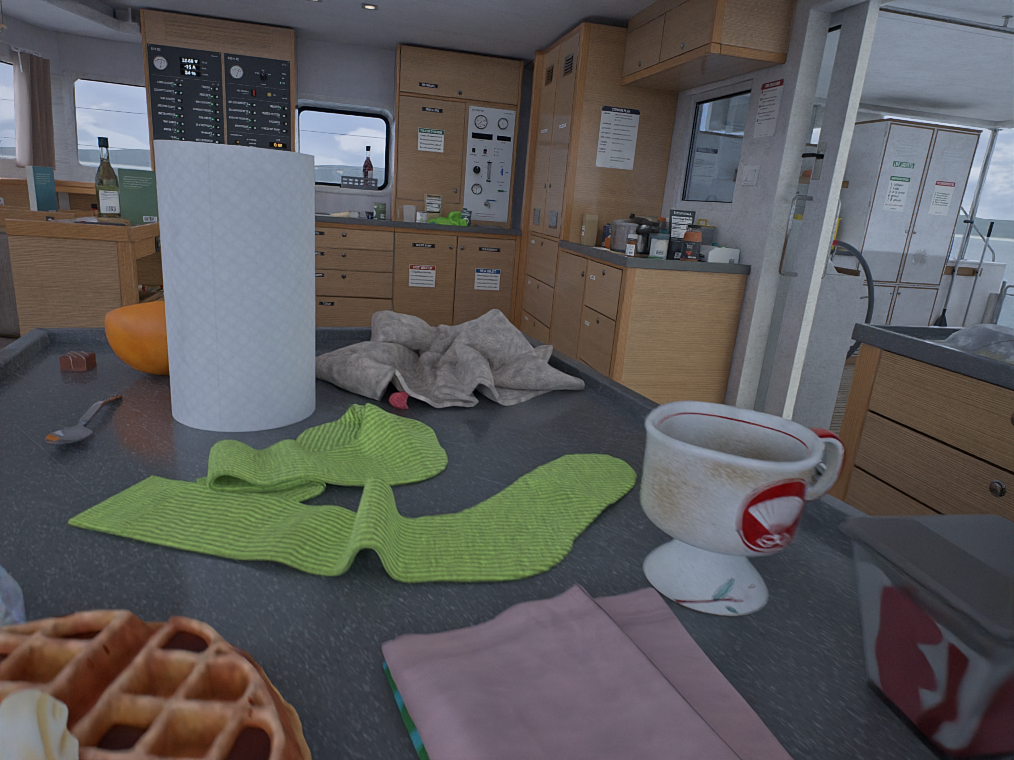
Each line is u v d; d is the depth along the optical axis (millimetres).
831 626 349
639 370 2771
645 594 337
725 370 2866
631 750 237
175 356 538
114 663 253
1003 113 5316
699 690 281
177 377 543
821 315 3059
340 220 3839
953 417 1137
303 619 319
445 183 4211
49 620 259
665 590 364
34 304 2073
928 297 5450
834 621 353
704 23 2501
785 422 380
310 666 289
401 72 3964
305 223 542
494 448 556
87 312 2114
